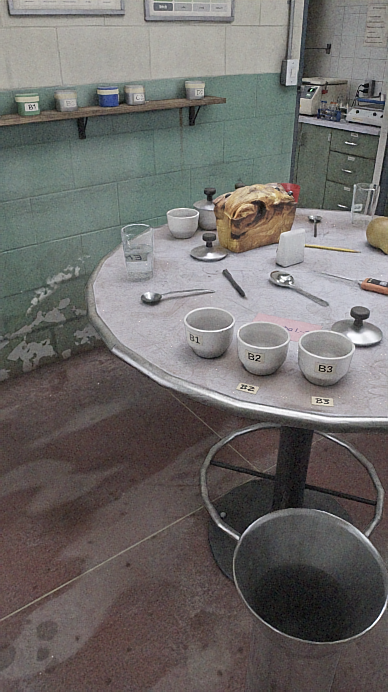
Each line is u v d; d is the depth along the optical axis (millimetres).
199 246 1270
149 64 2134
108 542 1621
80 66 1977
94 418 2139
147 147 2295
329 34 4076
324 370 773
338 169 3803
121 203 2340
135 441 2020
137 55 2088
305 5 2455
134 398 2254
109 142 2181
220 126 2471
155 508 1737
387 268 1199
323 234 1397
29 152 2007
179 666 1298
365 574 797
